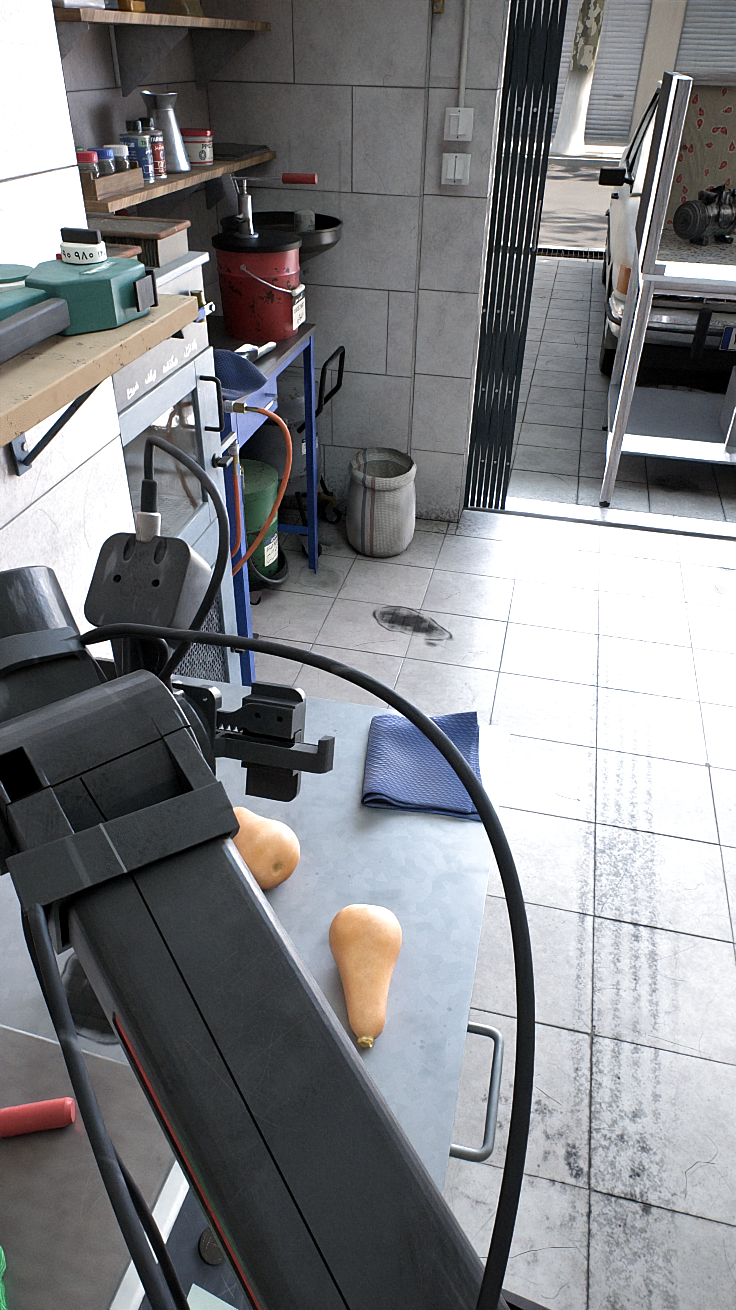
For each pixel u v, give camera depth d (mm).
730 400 3544
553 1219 1387
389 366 3045
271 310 2358
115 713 272
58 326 656
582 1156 1467
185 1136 221
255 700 427
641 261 3027
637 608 2905
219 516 331
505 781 2210
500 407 3236
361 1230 215
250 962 245
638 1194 1420
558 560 3166
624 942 1819
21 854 234
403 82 2546
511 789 2187
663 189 2859
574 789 2191
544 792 2180
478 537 3300
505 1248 178
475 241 2796
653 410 3825
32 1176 558
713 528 3404
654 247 2955
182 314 778
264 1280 207
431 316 2963
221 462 1723
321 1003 245
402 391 3087
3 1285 502
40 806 248
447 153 2639
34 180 809
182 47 2483
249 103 2670
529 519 3435
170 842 252
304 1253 210
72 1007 760
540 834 2064
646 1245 1360
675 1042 1639
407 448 3209
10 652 310
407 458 3135
